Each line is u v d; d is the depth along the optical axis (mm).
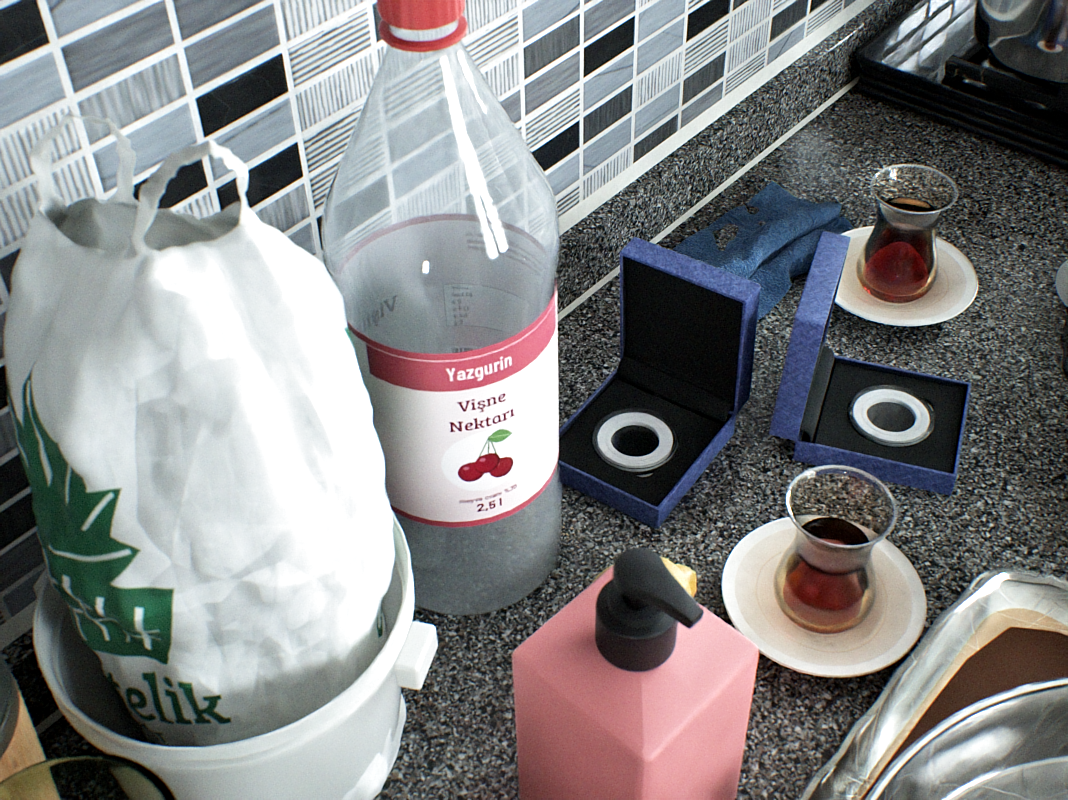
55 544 539
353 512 528
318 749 573
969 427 836
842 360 860
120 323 484
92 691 629
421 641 589
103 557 524
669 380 836
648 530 781
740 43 991
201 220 537
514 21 770
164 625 531
